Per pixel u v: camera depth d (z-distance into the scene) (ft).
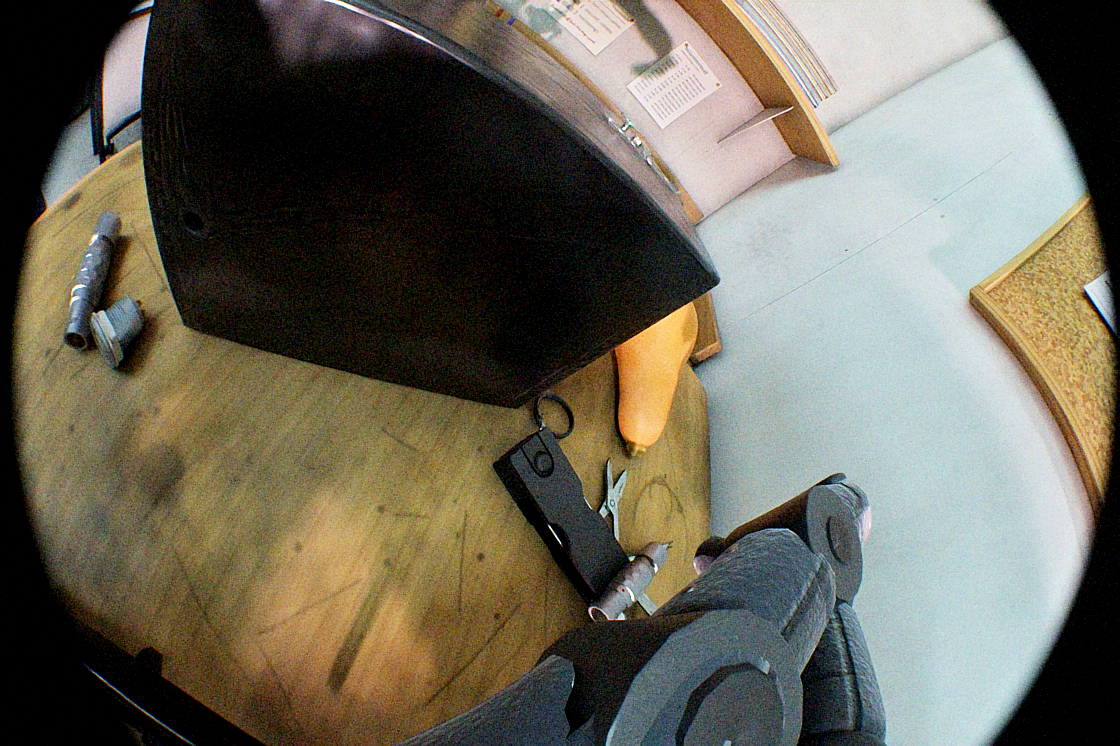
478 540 0.372
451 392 0.417
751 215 1.954
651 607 0.484
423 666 0.250
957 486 0.323
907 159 0.846
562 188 0.181
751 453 0.917
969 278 0.442
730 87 1.799
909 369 0.578
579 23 1.745
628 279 0.265
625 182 0.181
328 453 0.287
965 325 0.433
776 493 0.759
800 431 0.813
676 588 0.604
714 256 2.008
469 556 0.354
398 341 0.298
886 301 0.745
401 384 0.384
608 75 2.033
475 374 0.382
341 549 0.256
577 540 0.424
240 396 0.229
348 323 0.258
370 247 0.193
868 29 0.831
